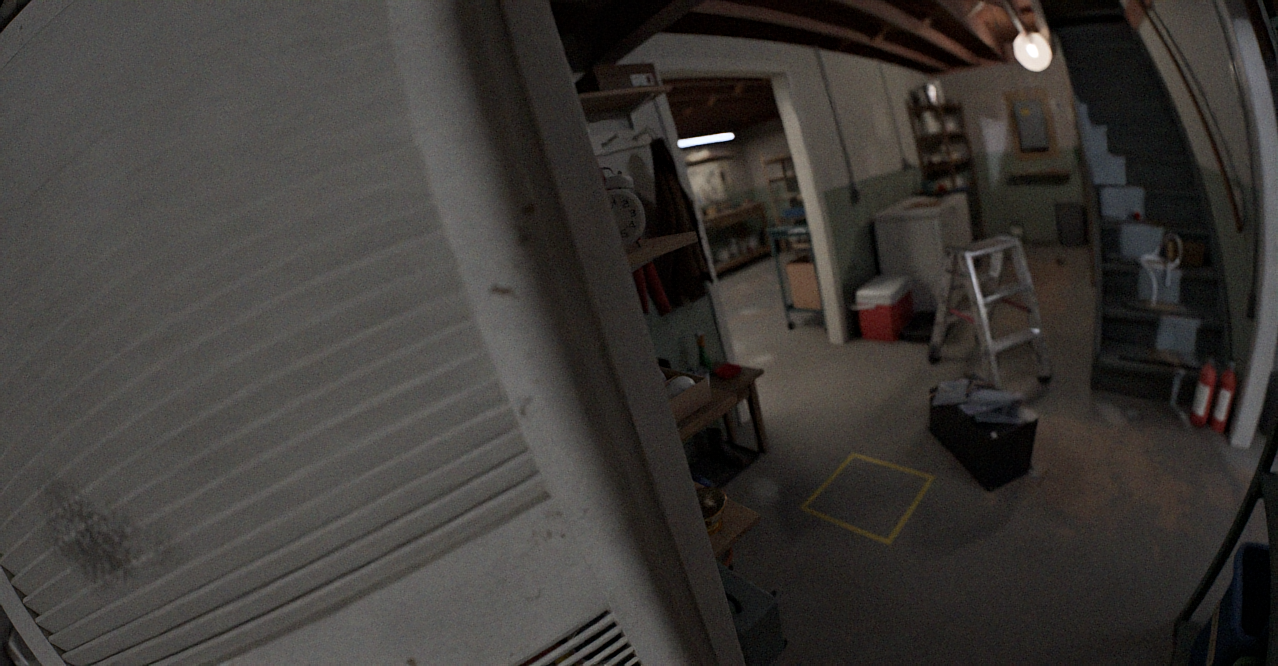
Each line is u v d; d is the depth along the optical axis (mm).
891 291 2710
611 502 539
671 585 673
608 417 572
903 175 3567
